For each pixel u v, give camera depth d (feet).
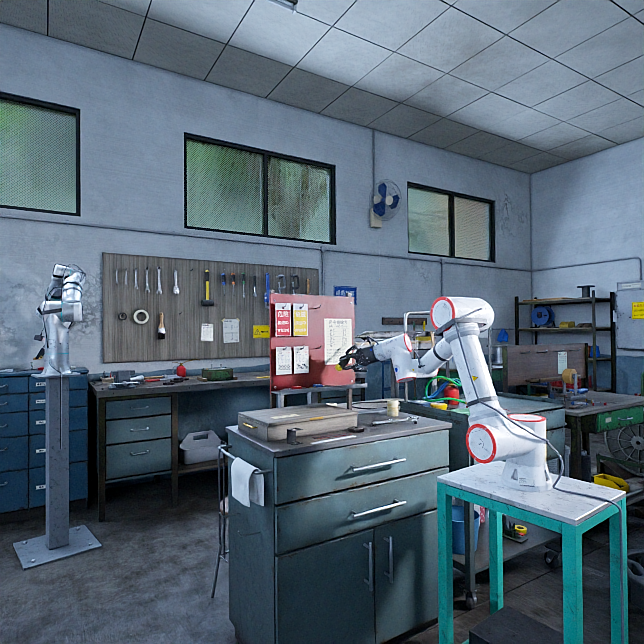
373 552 5.457
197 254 13.120
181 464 11.361
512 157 19.398
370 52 11.996
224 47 11.788
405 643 5.848
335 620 5.158
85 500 10.421
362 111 15.222
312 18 10.690
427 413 7.062
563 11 10.517
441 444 6.081
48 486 8.429
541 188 21.018
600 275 18.787
